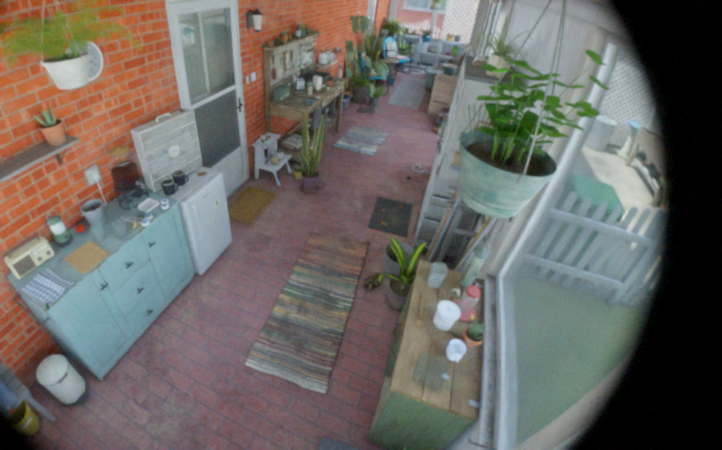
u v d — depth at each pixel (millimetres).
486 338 1522
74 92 1819
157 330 2397
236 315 2542
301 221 3506
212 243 2830
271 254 3096
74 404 1885
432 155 4855
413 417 1460
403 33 8699
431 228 2976
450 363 1451
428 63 9471
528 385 1112
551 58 1660
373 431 1725
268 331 2428
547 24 1834
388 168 4494
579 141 1263
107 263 1864
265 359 2248
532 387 1077
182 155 2645
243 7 3097
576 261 1061
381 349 2339
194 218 2491
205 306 2600
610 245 872
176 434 1820
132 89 2211
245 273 2893
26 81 1537
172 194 2407
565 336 980
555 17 1682
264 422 1912
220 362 2223
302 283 2813
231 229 3367
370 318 2555
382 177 4299
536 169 680
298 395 2059
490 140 789
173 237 2401
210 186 2575
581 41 1252
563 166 1365
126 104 2200
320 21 4926
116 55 2010
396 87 7651
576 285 1014
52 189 1849
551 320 1114
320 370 2194
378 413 1888
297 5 4101
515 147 768
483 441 1139
